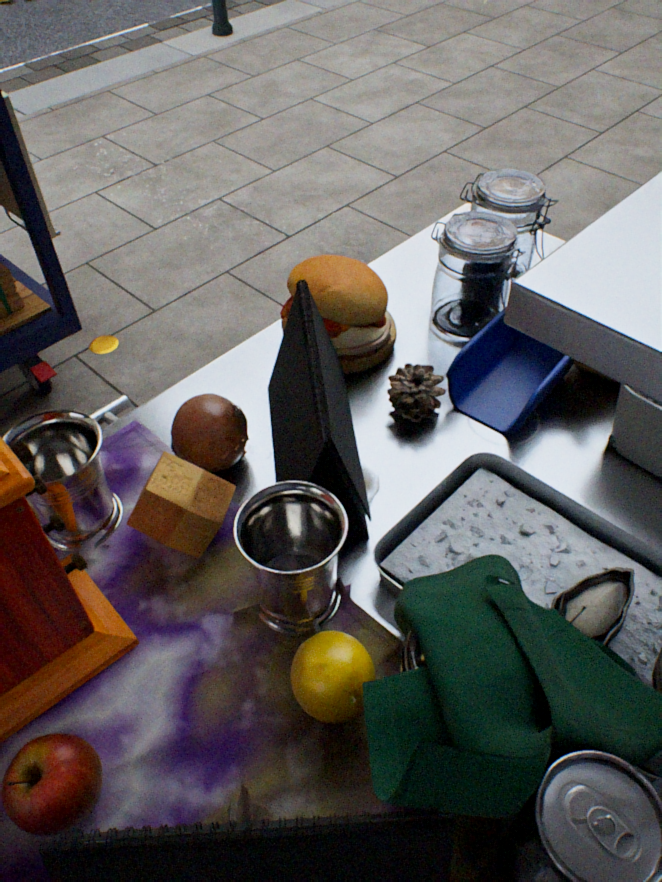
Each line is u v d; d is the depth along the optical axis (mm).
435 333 829
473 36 3919
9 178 1638
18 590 467
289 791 495
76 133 3182
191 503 578
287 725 526
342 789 496
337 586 593
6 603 466
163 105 3369
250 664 558
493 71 3588
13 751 516
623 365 253
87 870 359
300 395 620
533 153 2995
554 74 3552
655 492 668
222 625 581
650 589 572
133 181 2881
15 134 1572
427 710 411
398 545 620
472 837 475
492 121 3205
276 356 737
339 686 485
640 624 552
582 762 364
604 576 551
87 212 2724
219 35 3971
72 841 349
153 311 2305
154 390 2055
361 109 3309
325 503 545
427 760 350
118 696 542
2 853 472
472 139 3089
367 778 501
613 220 296
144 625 582
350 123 3211
